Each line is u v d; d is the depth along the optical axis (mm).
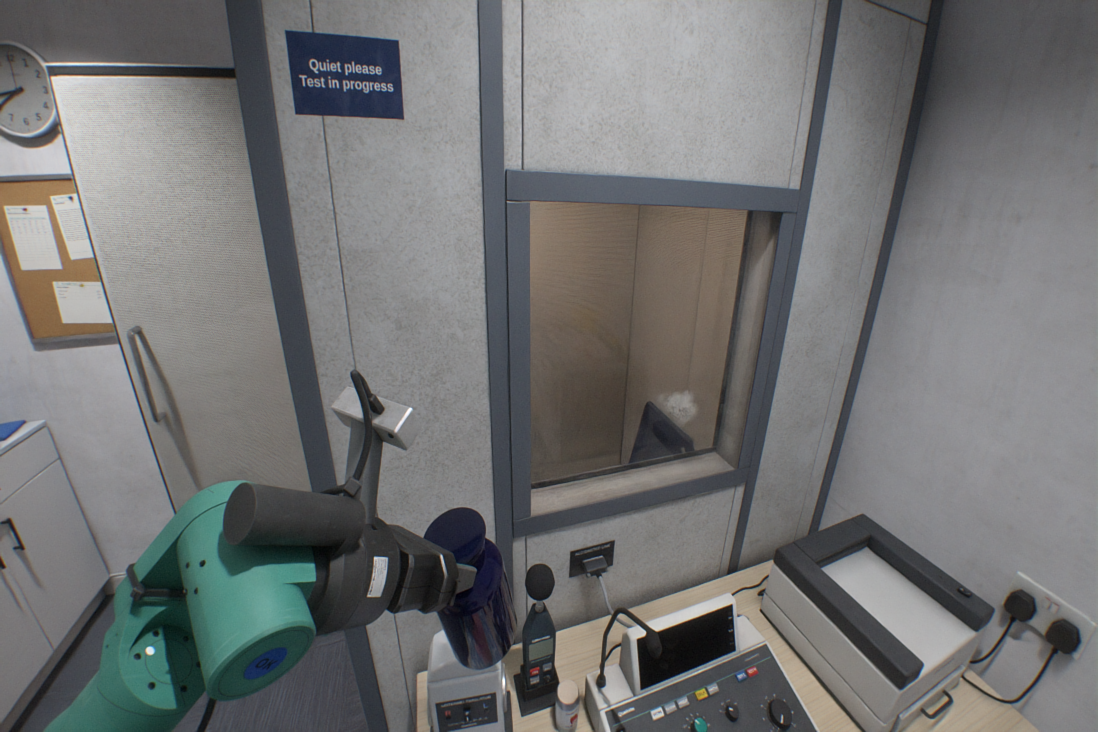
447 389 731
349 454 361
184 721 1412
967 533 920
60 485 1599
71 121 1152
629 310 2168
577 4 609
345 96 550
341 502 312
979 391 882
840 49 781
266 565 263
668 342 1864
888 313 1071
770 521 1178
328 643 1736
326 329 634
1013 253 801
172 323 1415
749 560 1203
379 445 361
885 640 760
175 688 261
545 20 602
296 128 542
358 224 605
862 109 843
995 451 858
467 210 650
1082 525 720
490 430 784
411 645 882
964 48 841
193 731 1387
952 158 891
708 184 770
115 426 1673
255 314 1500
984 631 833
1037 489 788
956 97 869
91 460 1677
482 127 617
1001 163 804
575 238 1950
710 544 1115
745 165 791
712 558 1138
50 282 1442
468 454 784
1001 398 842
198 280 1404
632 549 1017
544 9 597
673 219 1746
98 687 240
